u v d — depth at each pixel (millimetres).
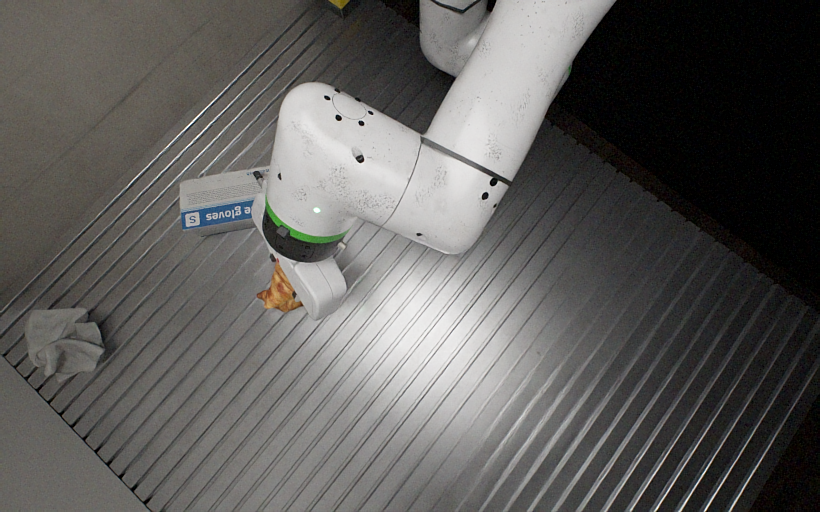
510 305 732
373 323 729
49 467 612
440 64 634
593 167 784
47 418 681
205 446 690
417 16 1816
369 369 712
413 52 839
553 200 784
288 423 696
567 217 764
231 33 885
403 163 274
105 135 810
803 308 732
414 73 829
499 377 707
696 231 756
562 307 730
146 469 684
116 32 693
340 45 845
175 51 807
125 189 788
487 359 714
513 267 746
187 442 692
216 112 817
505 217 766
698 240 752
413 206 288
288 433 693
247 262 755
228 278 750
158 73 810
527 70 262
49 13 600
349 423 695
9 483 553
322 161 257
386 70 832
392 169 271
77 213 885
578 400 698
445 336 734
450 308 732
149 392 720
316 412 710
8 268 841
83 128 763
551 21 251
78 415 703
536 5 250
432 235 313
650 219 762
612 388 713
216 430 695
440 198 289
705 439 683
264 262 755
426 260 751
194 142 810
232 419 698
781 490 1412
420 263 750
